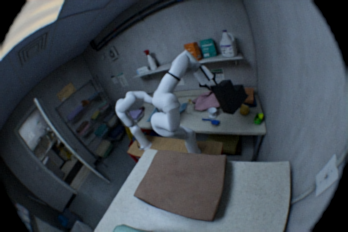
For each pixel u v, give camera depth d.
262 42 0.652
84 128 2.102
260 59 0.872
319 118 0.134
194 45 1.116
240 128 1.014
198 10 0.967
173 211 0.279
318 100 0.137
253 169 0.331
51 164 2.212
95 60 2.159
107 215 0.342
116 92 2.564
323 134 0.106
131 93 0.977
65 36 0.856
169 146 1.226
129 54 1.755
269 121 0.781
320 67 0.094
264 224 0.154
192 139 0.866
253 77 1.205
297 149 0.270
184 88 1.788
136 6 1.136
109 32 1.567
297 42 0.183
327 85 0.078
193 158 0.411
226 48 0.990
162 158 0.462
